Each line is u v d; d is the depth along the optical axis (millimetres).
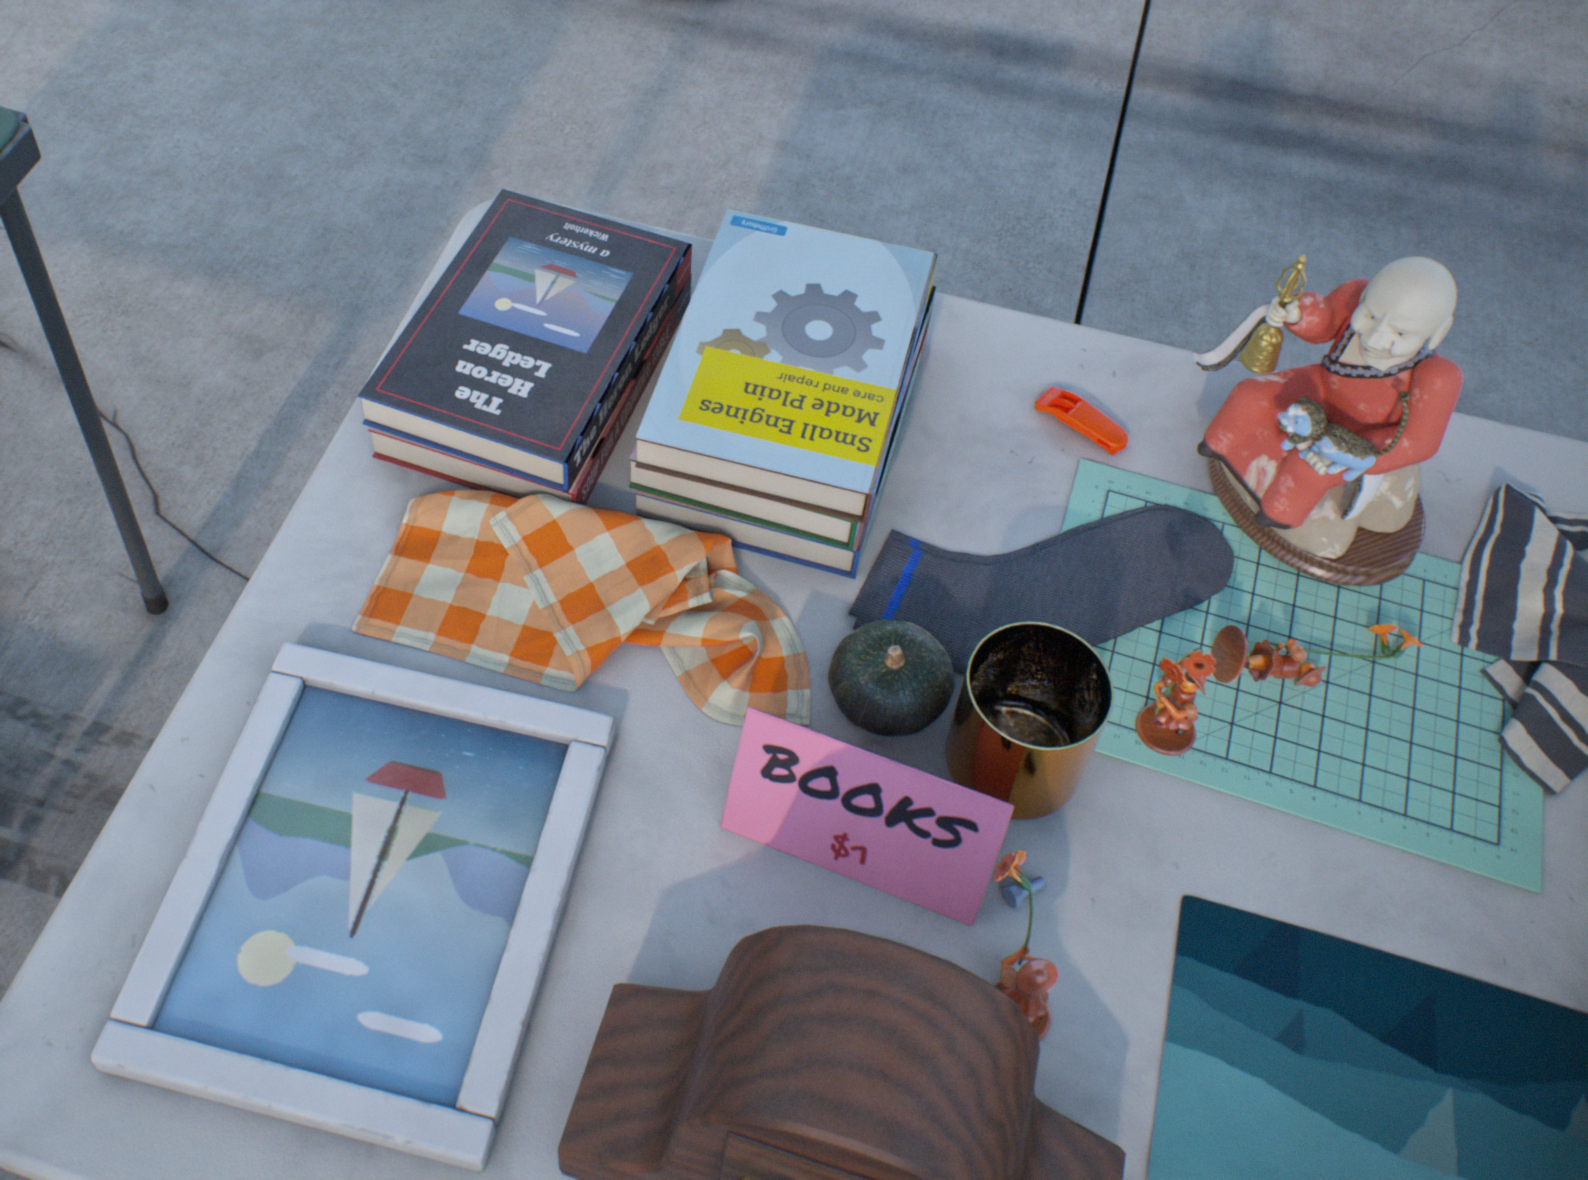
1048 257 2347
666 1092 803
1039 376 1202
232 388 2162
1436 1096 876
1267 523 1056
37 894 1711
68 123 2499
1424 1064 886
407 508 1105
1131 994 909
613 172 2449
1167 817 978
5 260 2308
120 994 882
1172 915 939
